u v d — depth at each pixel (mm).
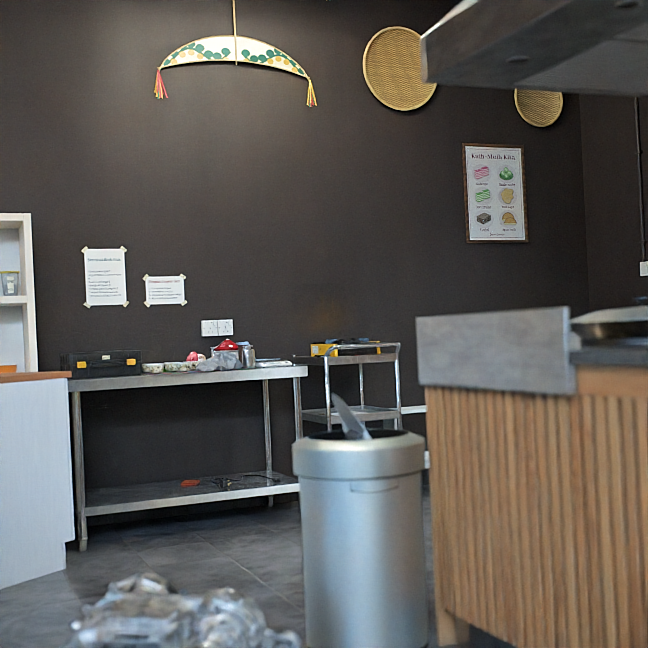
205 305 5163
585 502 2145
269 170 5326
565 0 2181
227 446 5193
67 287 4879
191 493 4579
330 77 5485
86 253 4920
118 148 4998
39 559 3878
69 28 4914
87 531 4757
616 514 2034
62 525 3993
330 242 5461
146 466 5017
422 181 5706
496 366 2411
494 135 5913
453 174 5791
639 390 1950
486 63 2659
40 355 4819
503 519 2450
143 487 4837
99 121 4963
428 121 5732
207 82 5197
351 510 2681
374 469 2664
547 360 2206
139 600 2512
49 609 3388
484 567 2558
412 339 5654
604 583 2081
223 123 5227
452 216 5782
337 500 2693
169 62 5091
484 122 5887
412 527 2745
